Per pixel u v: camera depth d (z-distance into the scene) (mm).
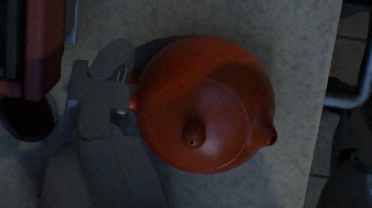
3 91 362
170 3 424
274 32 420
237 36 425
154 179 239
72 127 275
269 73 432
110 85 284
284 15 415
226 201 478
